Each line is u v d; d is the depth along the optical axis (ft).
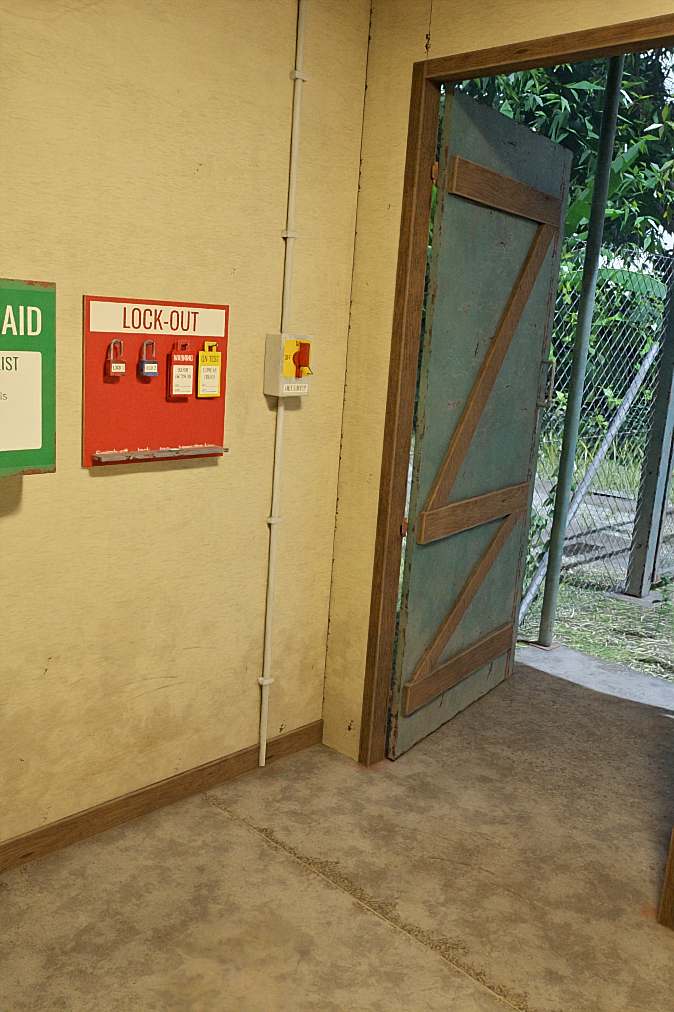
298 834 7.894
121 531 7.291
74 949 6.313
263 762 8.944
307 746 9.444
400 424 8.448
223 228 7.433
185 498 7.695
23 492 6.607
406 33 7.873
